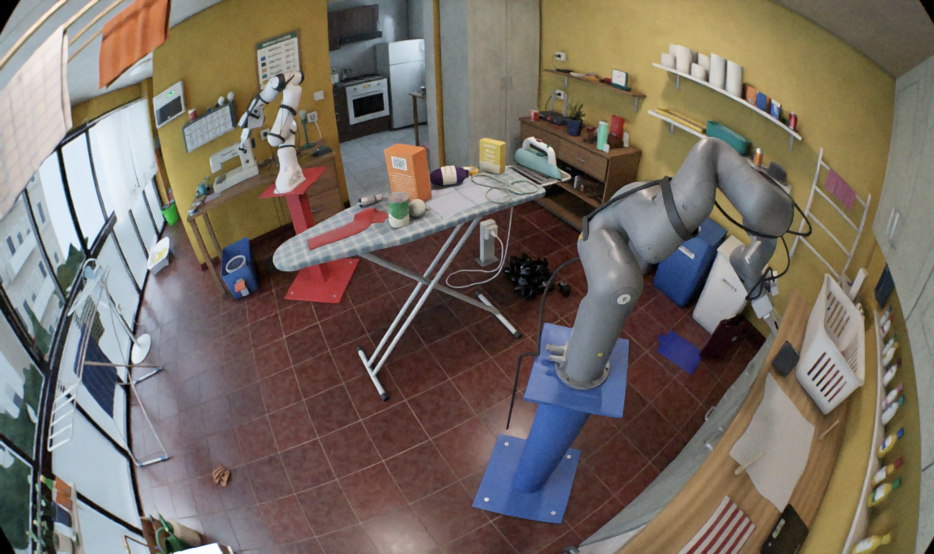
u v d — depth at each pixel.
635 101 2.112
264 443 1.437
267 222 2.730
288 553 0.974
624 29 1.802
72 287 0.851
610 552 0.558
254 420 1.533
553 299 2.227
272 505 1.169
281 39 1.805
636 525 0.636
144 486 0.890
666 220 0.464
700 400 1.575
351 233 1.244
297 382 1.757
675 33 1.461
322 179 2.300
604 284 0.534
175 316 2.083
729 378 1.646
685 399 1.600
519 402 1.694
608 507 1.215
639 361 1.833
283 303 2.221
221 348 1.890
